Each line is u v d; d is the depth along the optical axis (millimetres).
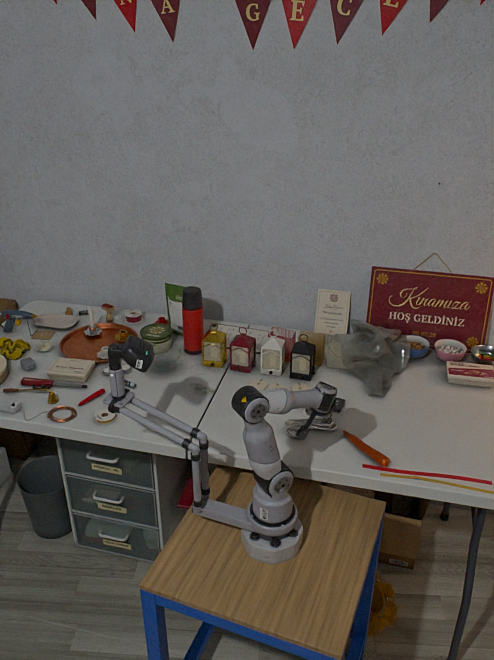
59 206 2341
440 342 2120
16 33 2078
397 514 2375
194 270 2326
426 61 1819
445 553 2316
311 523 1595
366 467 1633
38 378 2012
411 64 1832
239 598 1399
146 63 2019
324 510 1635
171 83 2029
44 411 1850
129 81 2060
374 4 1784
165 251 2319
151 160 2168
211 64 1971
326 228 2127
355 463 1647
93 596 2157
